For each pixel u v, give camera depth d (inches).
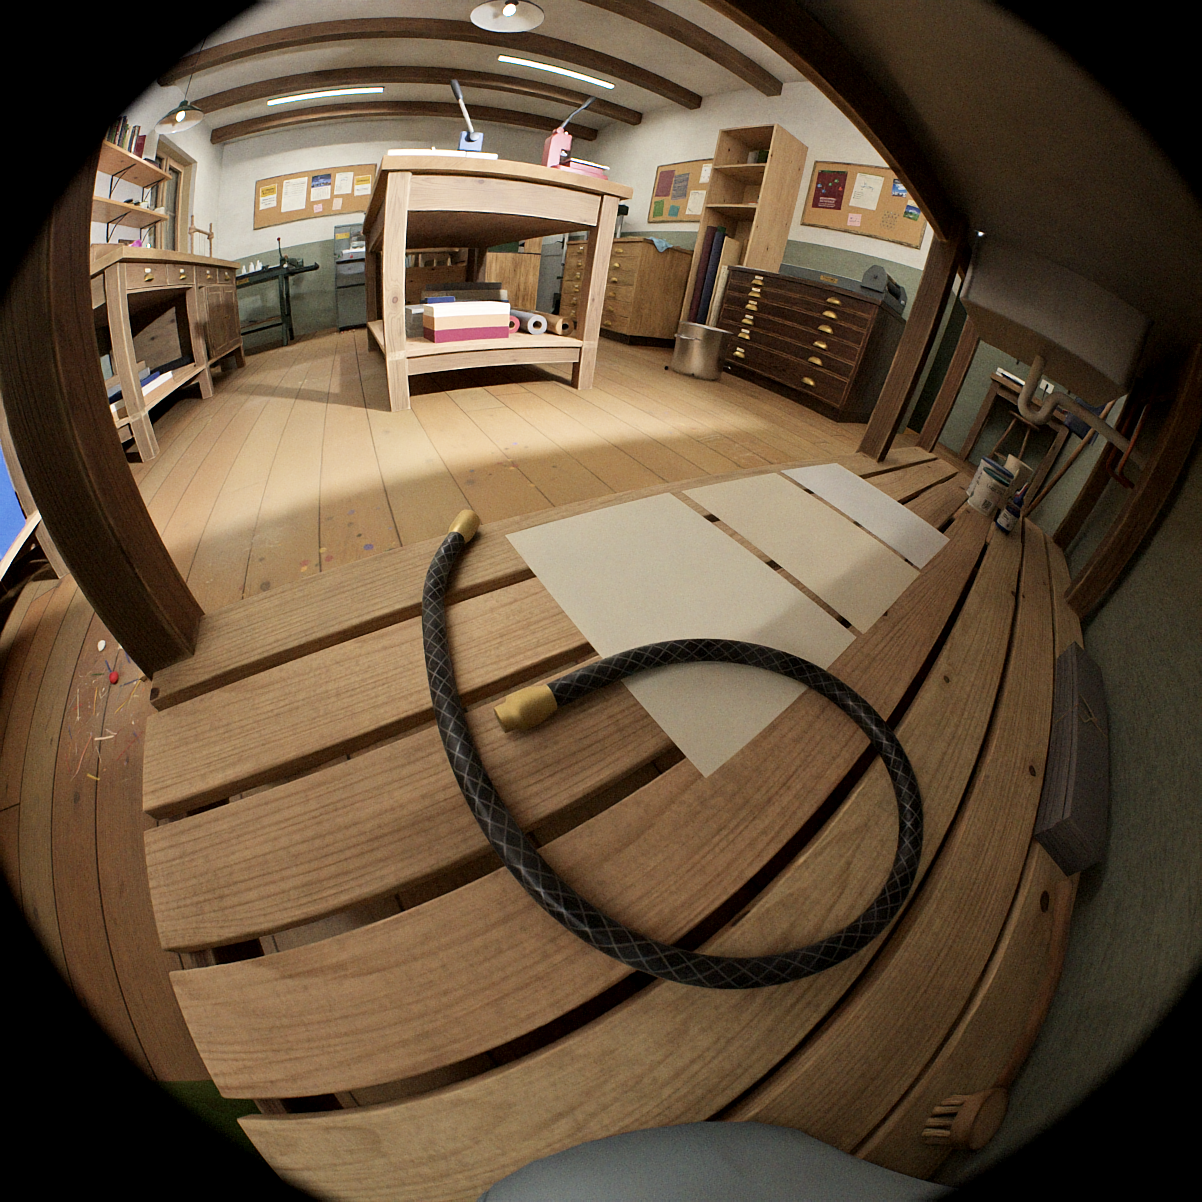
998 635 14.55
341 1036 2.65
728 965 4.84
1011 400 75.84
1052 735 9.96
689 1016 4.38
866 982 4.85
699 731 9.32
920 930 5.41
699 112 76.91
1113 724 9.57
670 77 60.95
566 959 5.08
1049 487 34.72
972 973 4.14
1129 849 4.16
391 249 30.85
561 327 56.89
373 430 39.98
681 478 39.71
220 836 4.54
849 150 55.04
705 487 19.54
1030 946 4.11
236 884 4.00
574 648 10.80
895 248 63.62
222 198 52.47
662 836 7.25
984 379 89.10
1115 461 21.84
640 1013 4.40
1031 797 7.94
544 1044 7.38
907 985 4.39
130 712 10.28
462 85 56.81
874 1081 2.63
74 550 3.23
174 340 41.30
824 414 81.92
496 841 6.15
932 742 9.66
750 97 61.57
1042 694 11.78
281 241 88.79
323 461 33.20
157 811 4.08
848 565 16.38
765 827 7.58
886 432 29.36
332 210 94.03
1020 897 5.53
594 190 37.90
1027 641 14.67
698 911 6.08
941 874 6.51
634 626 11.67
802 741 9.42
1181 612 6.96
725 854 7.05
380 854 5.77
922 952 4.96
